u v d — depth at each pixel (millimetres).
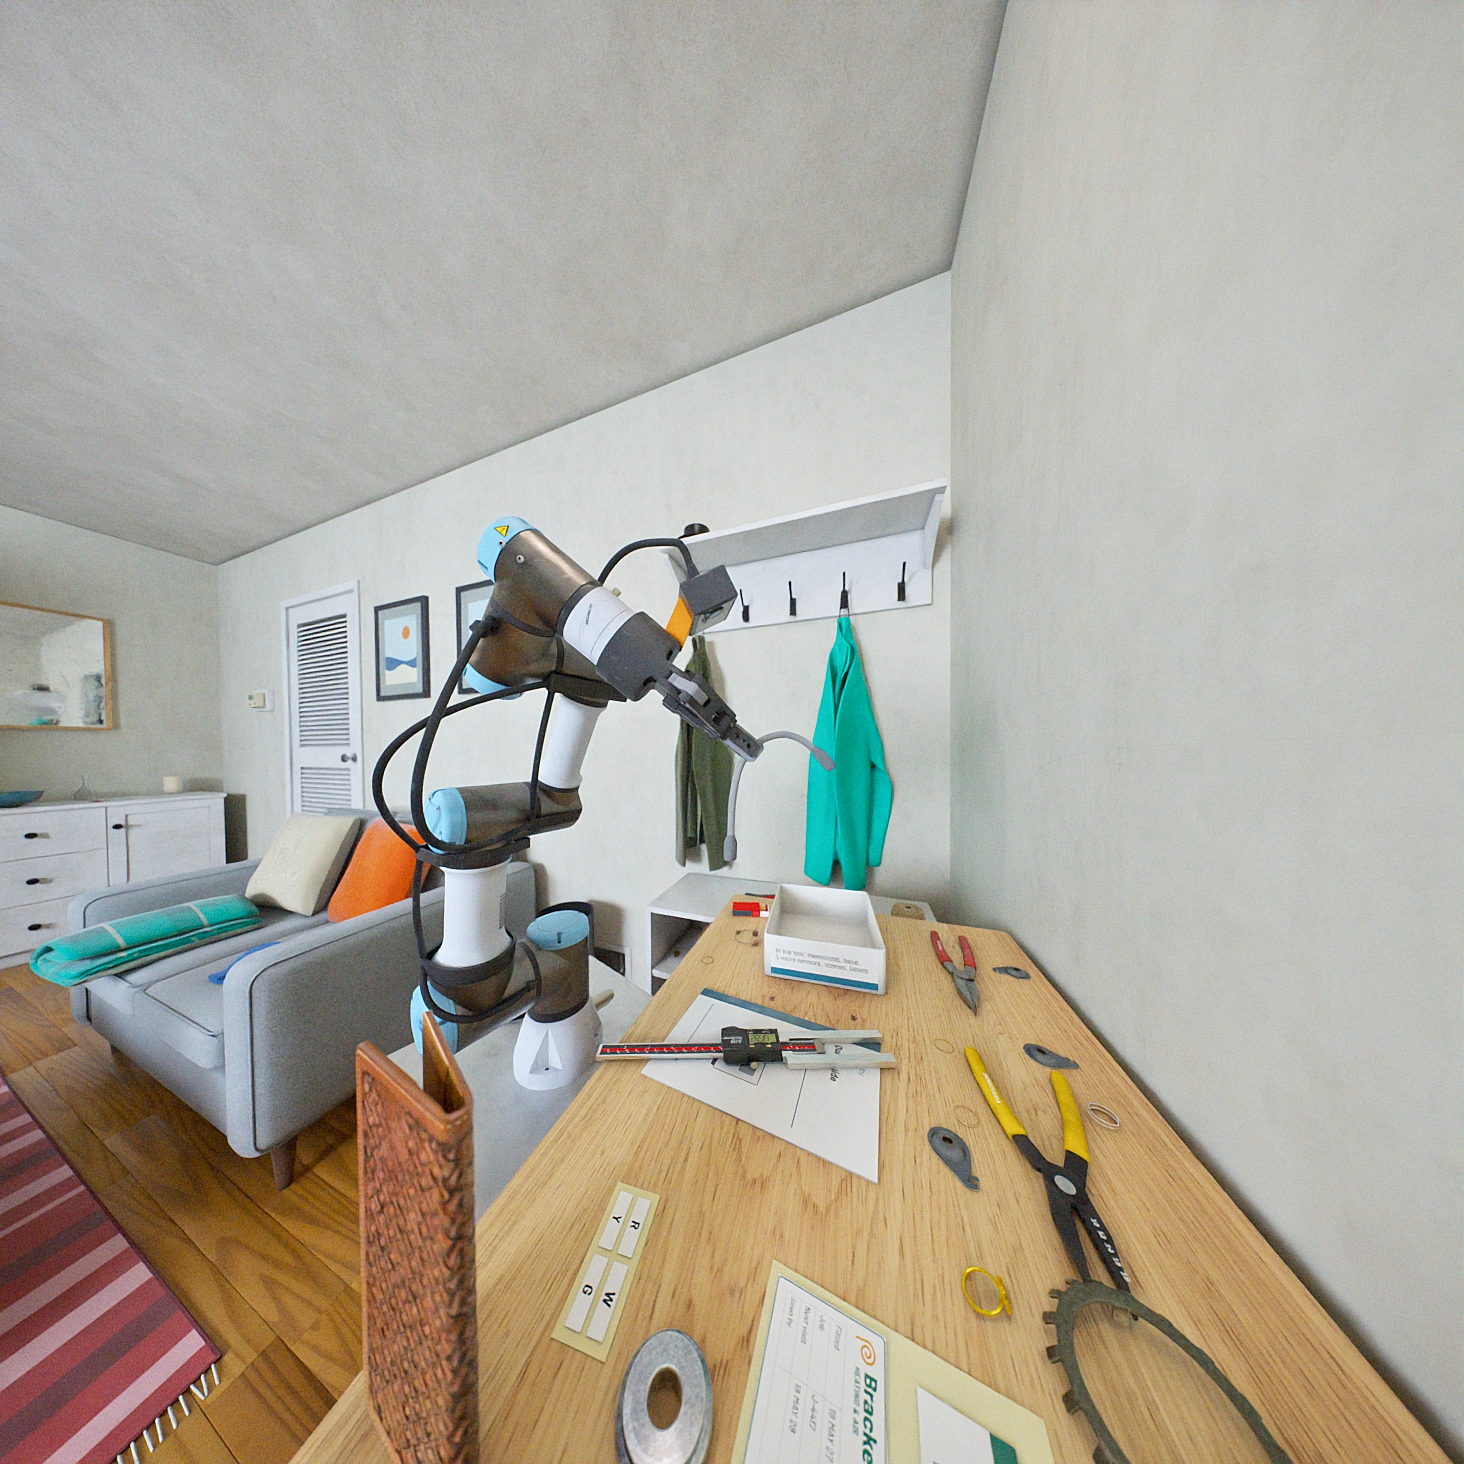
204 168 849
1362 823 207
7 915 1817
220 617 2674
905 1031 415
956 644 997
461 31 689
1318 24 226
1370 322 204
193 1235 815
